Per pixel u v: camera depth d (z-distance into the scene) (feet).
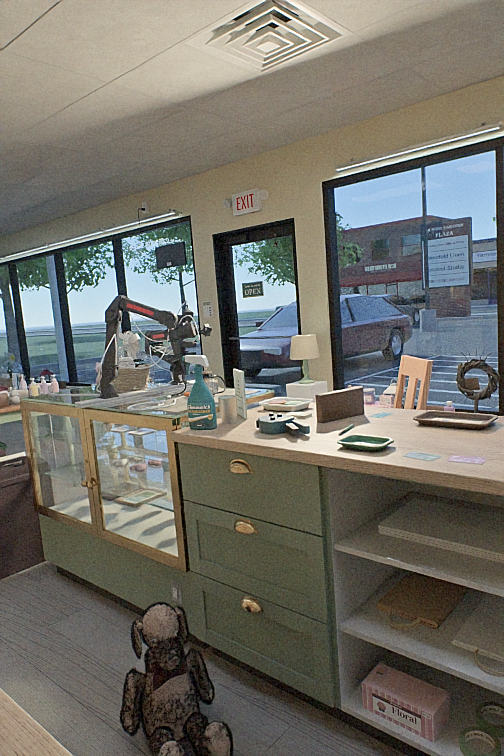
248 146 14.677
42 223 23.677
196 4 7.683
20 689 6.596
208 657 6.929
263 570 5.865
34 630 7.840
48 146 13.375
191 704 5.630
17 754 1.774
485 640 4.882
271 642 5.954
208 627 6.656
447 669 4.659
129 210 19.658
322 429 5.942
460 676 4.587
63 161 14.751
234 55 9.239
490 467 4.255
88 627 7.810
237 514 5.981
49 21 7.830
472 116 11.577
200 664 5.881
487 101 11.341
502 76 11.087
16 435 21.729
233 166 16.133
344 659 5.486
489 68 10.709
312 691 5.621
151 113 11.742
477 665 4.607
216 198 16.776
